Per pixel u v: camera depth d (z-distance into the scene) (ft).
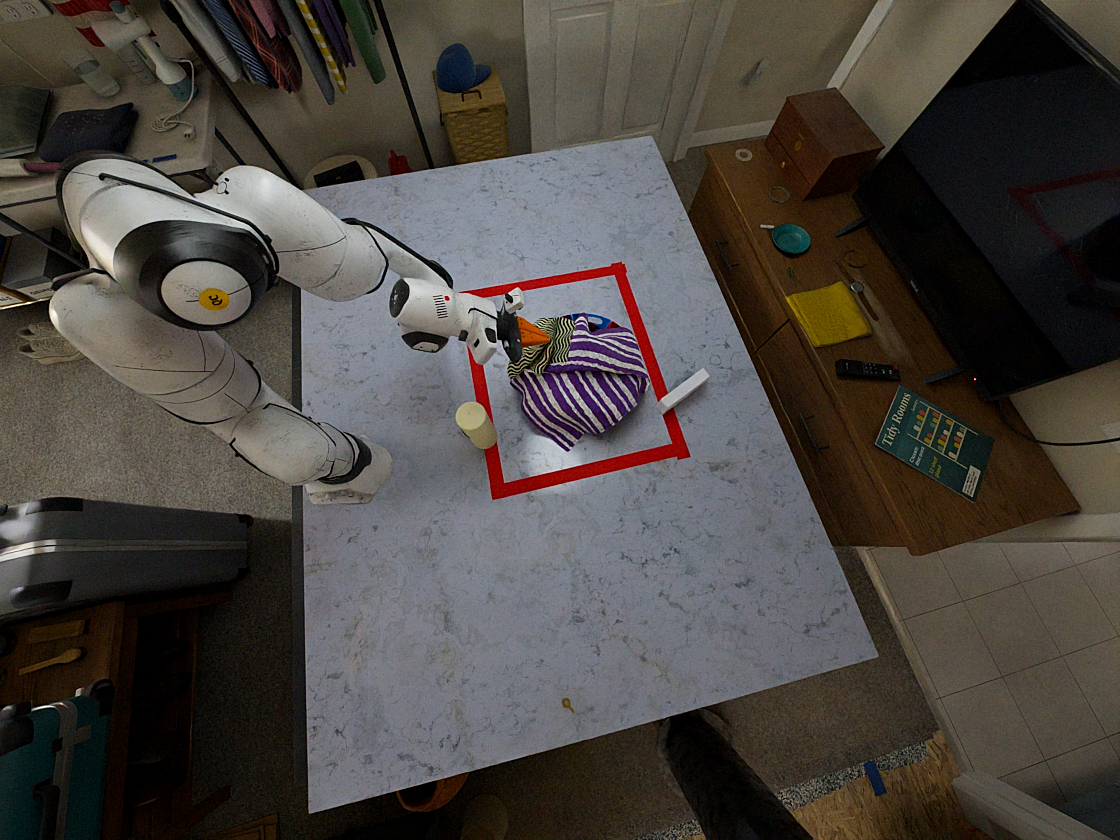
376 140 6.292
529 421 3.182
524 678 2.583
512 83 5.994
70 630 3.425
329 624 2.682
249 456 1.831
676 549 2.859
